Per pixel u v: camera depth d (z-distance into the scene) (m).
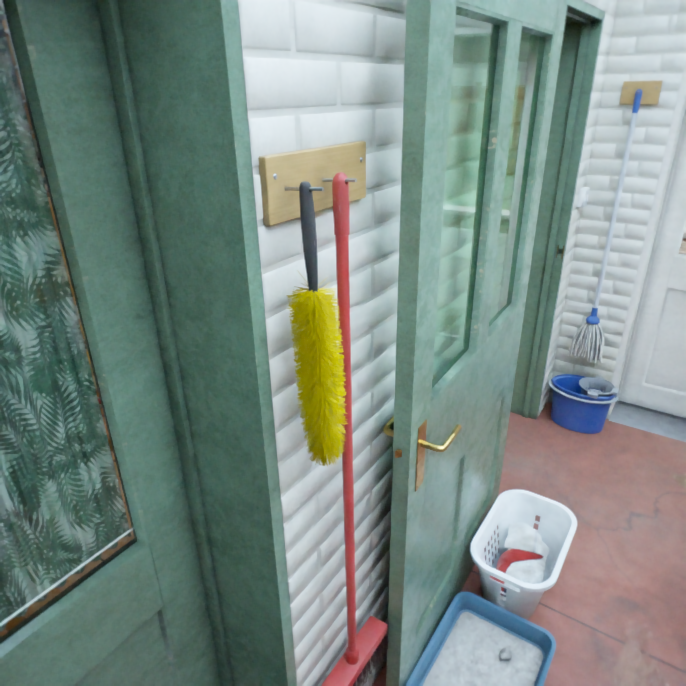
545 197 2.613
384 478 1.412
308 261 0.815
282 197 0.800
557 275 2.718
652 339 3.010
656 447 2.836
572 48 2.325
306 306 0.822
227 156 0.737
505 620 1.843
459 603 1.902
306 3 0.768
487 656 1.762
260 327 0.853
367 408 1.231
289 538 1.074
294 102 0.794
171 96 0.755
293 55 0.773
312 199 0.783
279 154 0.776
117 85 0.792
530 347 2.945
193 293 0.892
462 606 1.914
